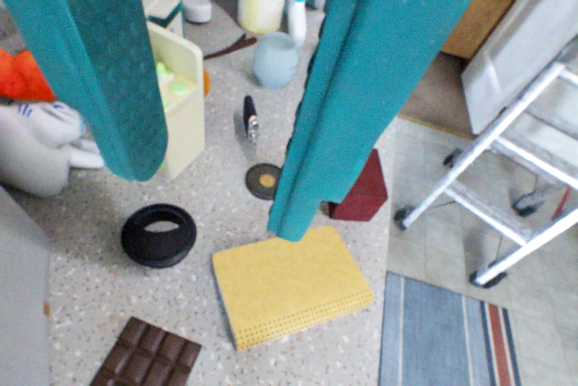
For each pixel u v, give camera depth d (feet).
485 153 6.324
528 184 5.989
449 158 5.752
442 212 5.291
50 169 0.984
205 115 1.409
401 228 4.830
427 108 6.902
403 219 4.907
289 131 1.429
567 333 4.386
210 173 1.232
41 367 0.764
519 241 3.946
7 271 0.708
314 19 2.059
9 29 1.501
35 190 1.008
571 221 3.574
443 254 4.822
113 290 0.938
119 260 0.990
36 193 1.028
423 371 3.816
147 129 0.273
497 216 4.096
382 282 1.079
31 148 0.916
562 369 4.093
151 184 1.165
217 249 1.060
